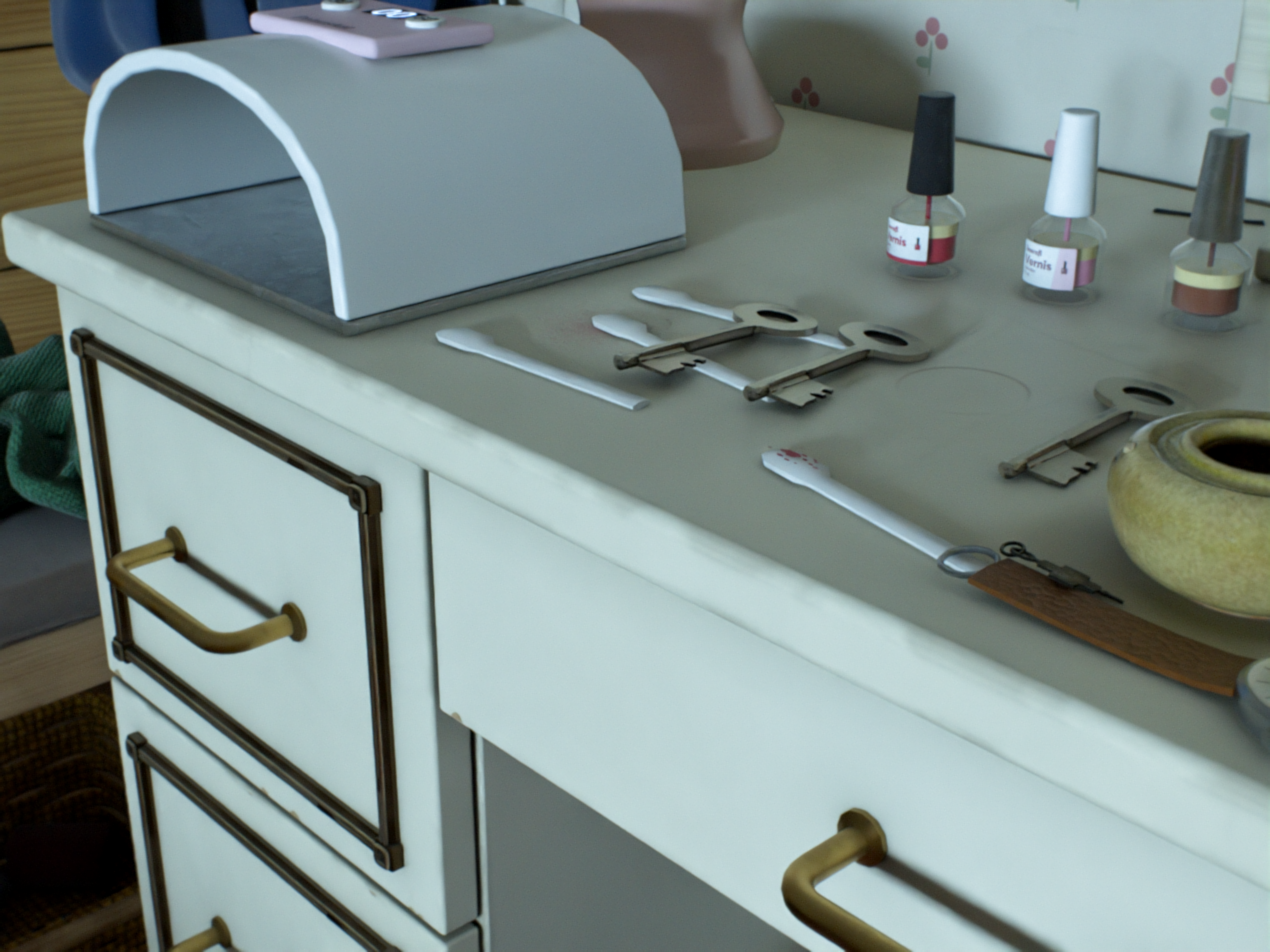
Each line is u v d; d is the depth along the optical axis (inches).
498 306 25.54
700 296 26.01
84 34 55.48
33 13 61.59
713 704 19.96
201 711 30.53
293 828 29.57
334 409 23.41
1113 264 27.60
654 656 20.55
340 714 27.07
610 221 27.01
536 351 23.73
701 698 20.10
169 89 28.44
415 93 25.45
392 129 24.74
